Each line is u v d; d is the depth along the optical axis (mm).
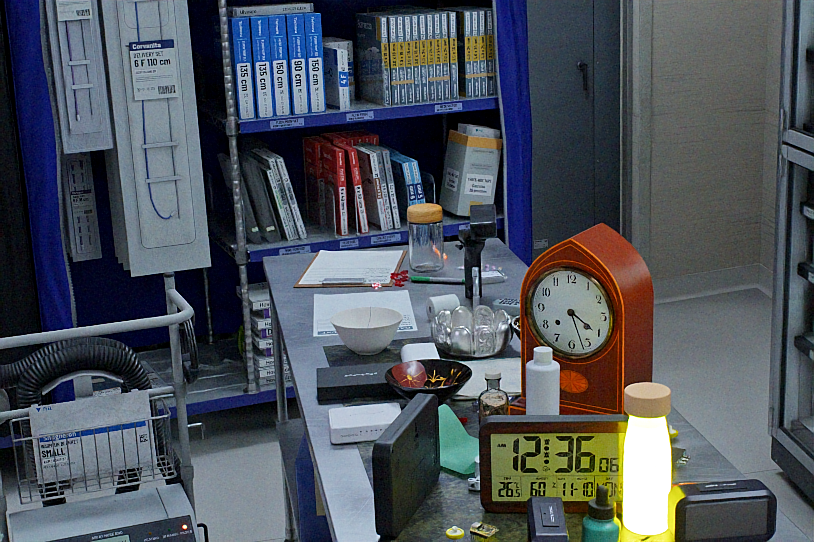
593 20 5642
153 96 3966
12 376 2931
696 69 5484
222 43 3953
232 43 3994
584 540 1681
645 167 5488
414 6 4587
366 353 2479
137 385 2979
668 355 5002
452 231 4375
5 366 2941
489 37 4307
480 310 2557
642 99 5406
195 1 4511
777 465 3984
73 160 4206
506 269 3042
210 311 4738
